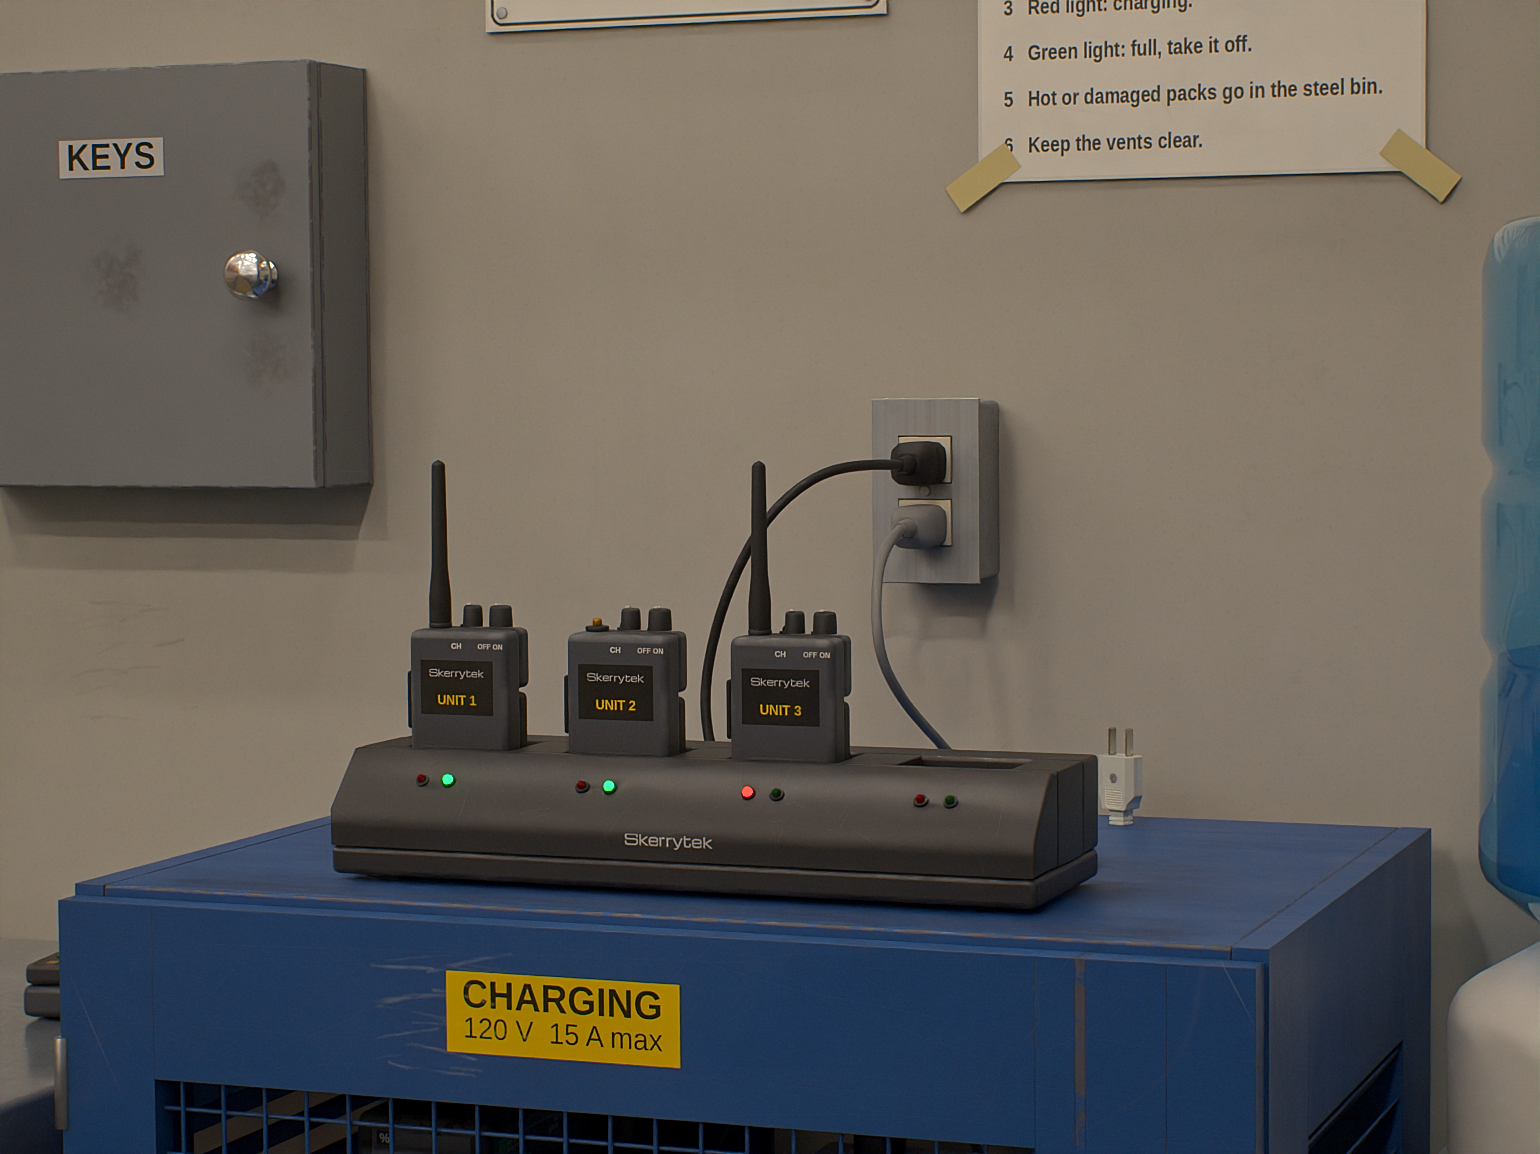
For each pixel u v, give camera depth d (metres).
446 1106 1.908
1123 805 2.033
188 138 2.234
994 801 1.721
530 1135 1.743
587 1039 1.715
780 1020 1.678
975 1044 1.642
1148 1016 1.610
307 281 2.209
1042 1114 1.632
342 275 2.245
